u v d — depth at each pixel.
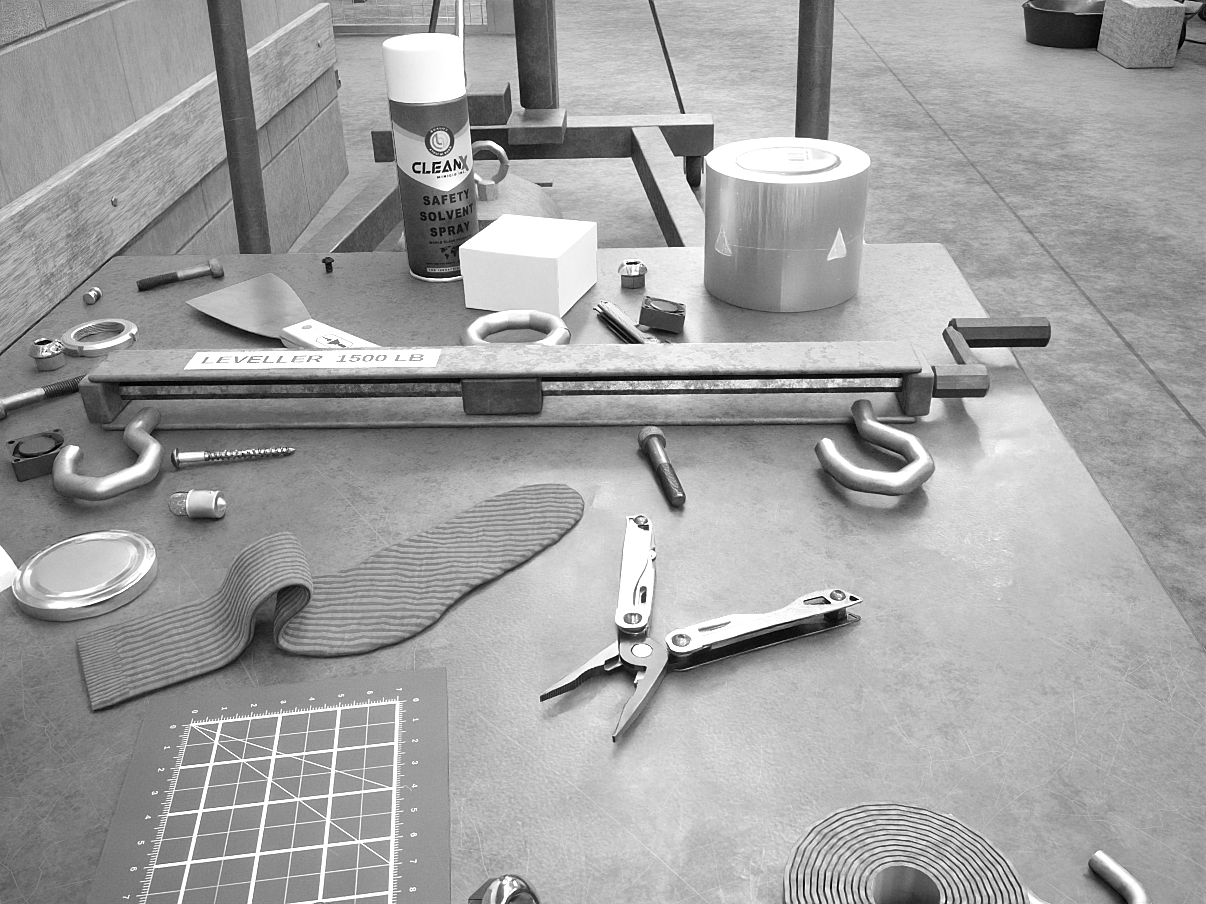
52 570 0.584
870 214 2.640
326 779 0.463
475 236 0.885
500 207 1.733
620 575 0.560
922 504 0.630
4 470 0.693
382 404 0.743
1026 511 0.621
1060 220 2.566
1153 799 0.444
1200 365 1.918
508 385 0.710
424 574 0.581
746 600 0.561
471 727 0.490
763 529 0.614
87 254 1.588
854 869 0.390
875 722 0.485
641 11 5.165
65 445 0.691
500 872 0.423
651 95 3.736
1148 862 0.419
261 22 2.381
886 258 0.958
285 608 0.538
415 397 0.751
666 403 0.733
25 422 0.747
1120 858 0.421
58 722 0.500
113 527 0.635
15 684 0.523
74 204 1.554
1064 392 1.849
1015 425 0.704
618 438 0.705
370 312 0.890
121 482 0.648
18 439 0.700
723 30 4.700
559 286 0.852
